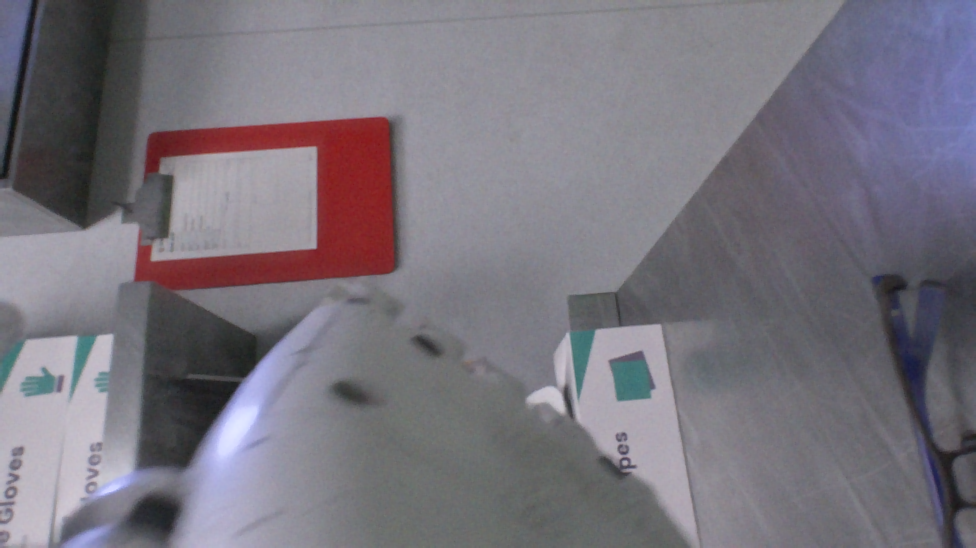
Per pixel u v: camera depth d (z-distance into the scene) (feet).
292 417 0.195
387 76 2.883
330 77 2.877
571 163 2.757
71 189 2.552
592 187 2.722
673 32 2.984
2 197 2.268
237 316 2.518
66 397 1.801
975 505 0.624
